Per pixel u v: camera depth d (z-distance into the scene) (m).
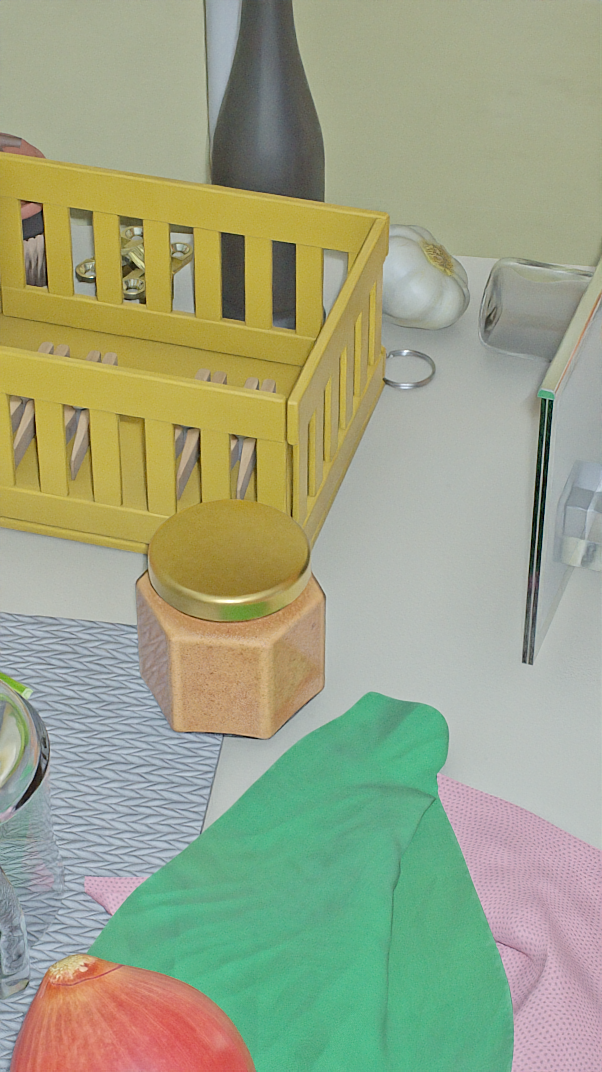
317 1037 0.831
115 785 0.931
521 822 0.919
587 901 0.889
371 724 0.956
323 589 1.017
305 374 0.977
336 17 1.192
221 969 0.860
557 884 0.891
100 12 1.207
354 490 1.063
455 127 1.218
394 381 1.118
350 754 0.943
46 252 1.116
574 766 0.945
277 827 0.918
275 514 0.945
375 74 1.207
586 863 0.906
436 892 0.884
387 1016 0.852
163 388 0.977
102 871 0.900
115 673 0.975
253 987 0.855
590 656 0.989
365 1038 0.829
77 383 0.987
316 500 1.024
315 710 0.966
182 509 1.044
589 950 0.869
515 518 1.050
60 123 1.246
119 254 1.106
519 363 1.128
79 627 0.994
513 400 1.108
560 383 0.894
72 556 1.031
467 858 0.897
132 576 1.022
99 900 0.884
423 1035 0.844
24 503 1.031
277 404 0.967
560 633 0.998
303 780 0.933
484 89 1.204
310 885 0.891
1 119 1.249
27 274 1.156
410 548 1.036
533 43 1.186
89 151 1.253
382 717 0.957
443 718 0.943
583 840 0.918
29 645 0.986
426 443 1.086
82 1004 0.761
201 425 0.983
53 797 0.926
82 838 0.912
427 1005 0.853
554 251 1.253
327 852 0.898
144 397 0.982
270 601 0.915
